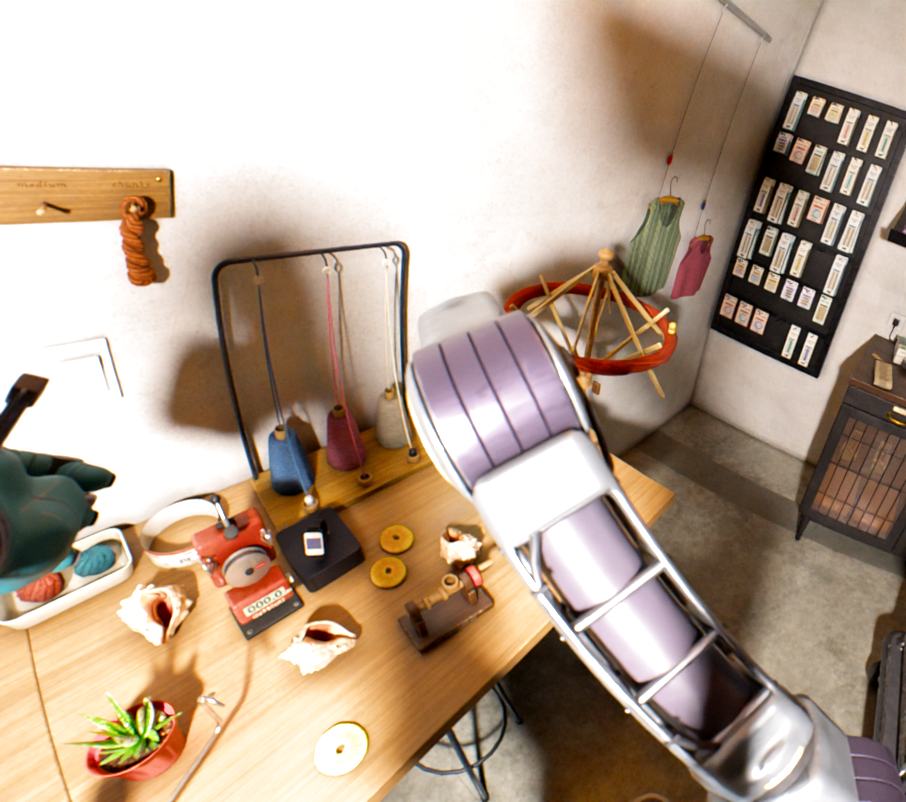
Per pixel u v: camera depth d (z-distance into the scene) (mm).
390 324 730
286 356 473
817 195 2490
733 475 2329
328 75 453
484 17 736
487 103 842
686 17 1424
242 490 356
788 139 2438
